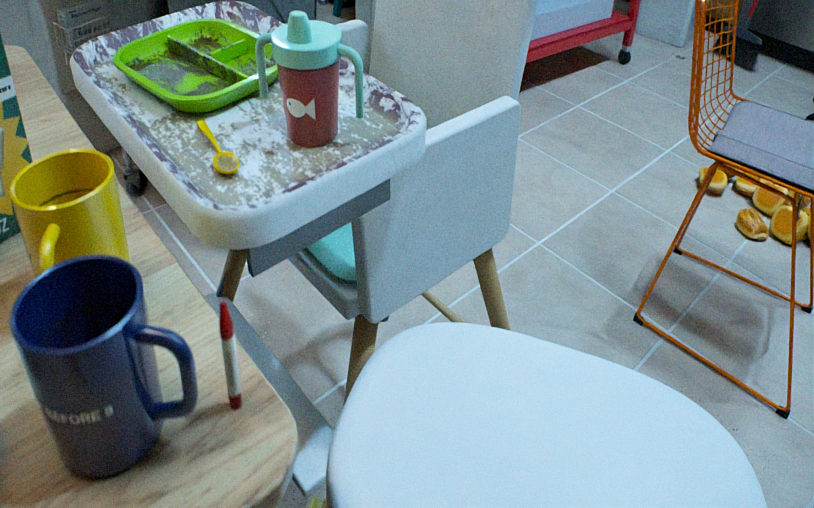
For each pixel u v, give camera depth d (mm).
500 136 878
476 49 940
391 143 643
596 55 3331
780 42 3508
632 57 3347
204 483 388
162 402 394
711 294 1822
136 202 2018
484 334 684
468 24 942
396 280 830
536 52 2689
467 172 853
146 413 387
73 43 1908
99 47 848
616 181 2301
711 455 575
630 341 1651
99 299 406
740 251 2002
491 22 908
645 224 2090
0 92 517
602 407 615
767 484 1320
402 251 814
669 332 1688
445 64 994
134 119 699
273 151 666
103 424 361
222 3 960
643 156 2468
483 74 938
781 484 1322
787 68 3442
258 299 1694
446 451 565
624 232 2046
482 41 928
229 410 432
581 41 2885
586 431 591
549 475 552
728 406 1491
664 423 602
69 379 337
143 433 388
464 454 564
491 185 912
